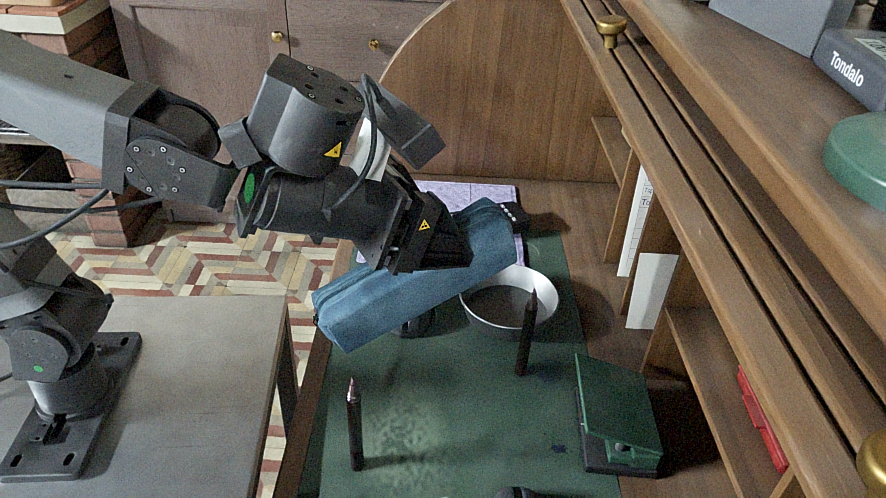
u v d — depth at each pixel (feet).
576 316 2.769
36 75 1.409
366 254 1.750
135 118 1.429
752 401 1.839
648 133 1.595
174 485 1.912
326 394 2.347
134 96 1.484
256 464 2.020
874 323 0.908
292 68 1.455
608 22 2.058
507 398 2.373
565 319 2.749
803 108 1.398
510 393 2.394
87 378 2.019
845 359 0.951
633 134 1.609
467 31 3.223
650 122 1.644
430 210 1.676
